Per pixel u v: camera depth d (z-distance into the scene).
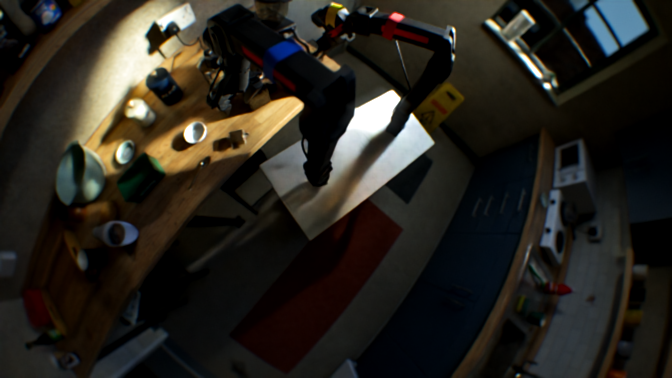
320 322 1.316
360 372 1.058
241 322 1.207
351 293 1.412
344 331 1.333
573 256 0.759
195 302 1.172
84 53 0.267
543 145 1.017
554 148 1.065
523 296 0.690
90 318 0.341
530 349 0.633
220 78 0.537
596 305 0.426
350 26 0.419
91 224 0.439
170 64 0.610
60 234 0.348
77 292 0.344
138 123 0.532
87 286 0.370
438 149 1.887
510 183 1.202
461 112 1.640
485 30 0.952
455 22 1.058
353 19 0.397
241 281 1.289
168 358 0.975
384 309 1.429
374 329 1.375
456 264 1.190
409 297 1.423
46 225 0.331
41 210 0.302
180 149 0.584
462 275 1.072
